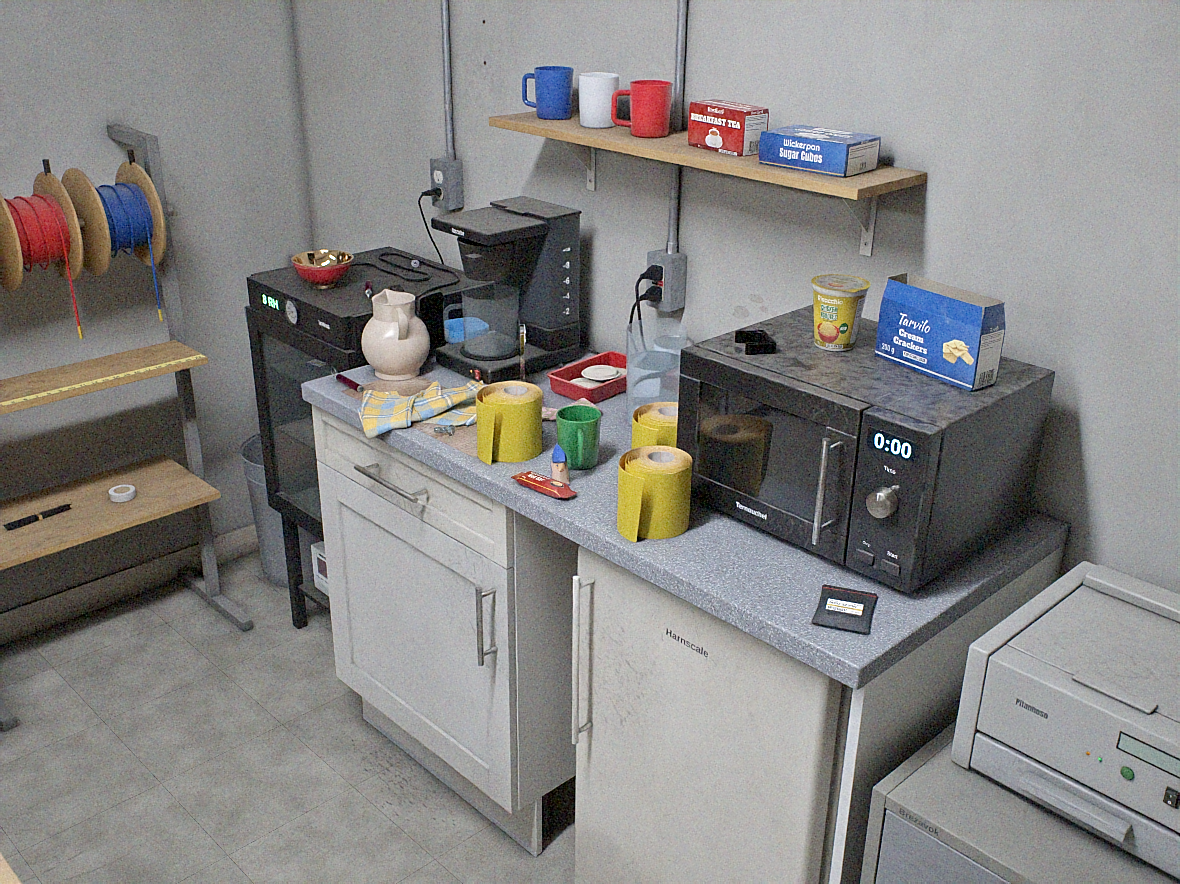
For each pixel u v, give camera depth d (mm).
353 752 2761
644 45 2313
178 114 3047
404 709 2572
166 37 2967
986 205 1890
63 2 2778
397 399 2364
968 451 1686
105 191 2756
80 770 2694
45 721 2854
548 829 2526
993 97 1832
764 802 1830
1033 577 1899
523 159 2665
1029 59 1776
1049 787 1546
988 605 1802
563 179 2588
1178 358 1740
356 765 2720
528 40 2546
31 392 2655
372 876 2410
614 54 2377
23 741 2785
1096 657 1575
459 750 2444
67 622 3246
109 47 2879
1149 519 1841
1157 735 1430
